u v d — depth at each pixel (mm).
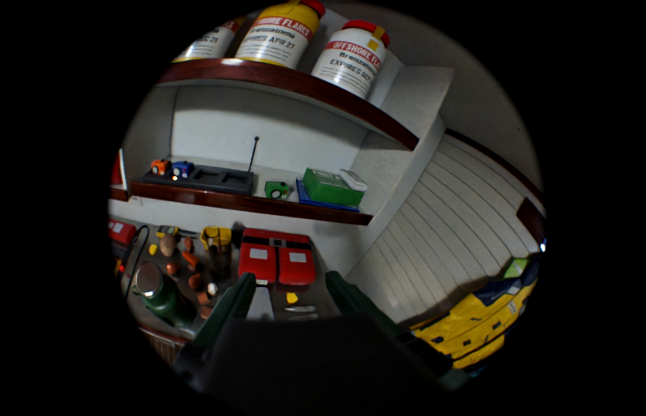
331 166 612
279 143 491
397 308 798
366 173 547
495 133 280
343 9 152
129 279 204
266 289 548
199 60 97
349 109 259
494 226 396
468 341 305
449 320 398
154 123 181
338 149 570
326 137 525
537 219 175
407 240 841
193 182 273
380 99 463
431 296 626
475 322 322
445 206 645
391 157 443
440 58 198
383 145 476
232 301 71
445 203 651
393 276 886
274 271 558
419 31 136
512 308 185
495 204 396
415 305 696
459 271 524
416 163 722
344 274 1293
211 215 573
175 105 242
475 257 464
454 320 380
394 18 128
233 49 208
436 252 661
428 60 247
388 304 867
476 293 339
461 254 534
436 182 698
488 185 428
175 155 354
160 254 396
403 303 771
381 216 917
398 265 869
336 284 110
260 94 357
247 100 355
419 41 181
